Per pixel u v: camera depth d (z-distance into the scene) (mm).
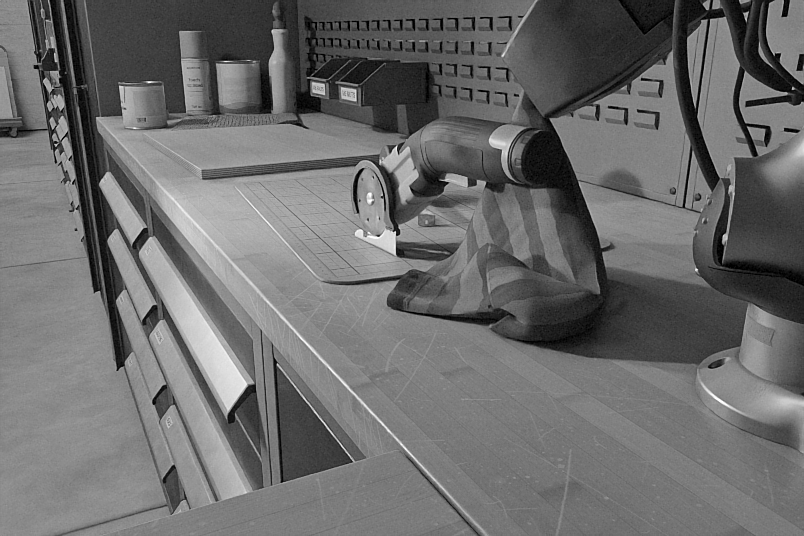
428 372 435
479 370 437
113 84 1726
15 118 7942
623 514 307
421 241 696
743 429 372
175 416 1247
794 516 306
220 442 865
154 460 1847
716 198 373
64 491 1859
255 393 692
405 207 637
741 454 351
